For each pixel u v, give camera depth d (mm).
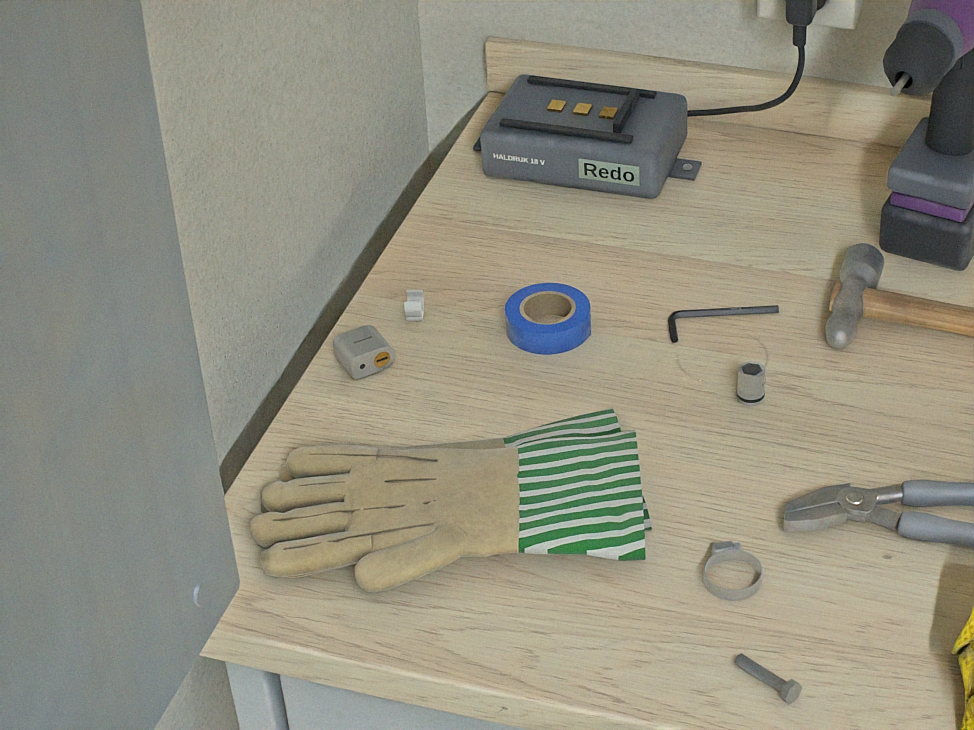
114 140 496
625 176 1551
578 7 1645
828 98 1603
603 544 1219
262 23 1397
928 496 1249
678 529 1257
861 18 1563
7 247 454
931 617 1180
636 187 1554
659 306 1449
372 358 1394
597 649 1177
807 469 1296
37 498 487
